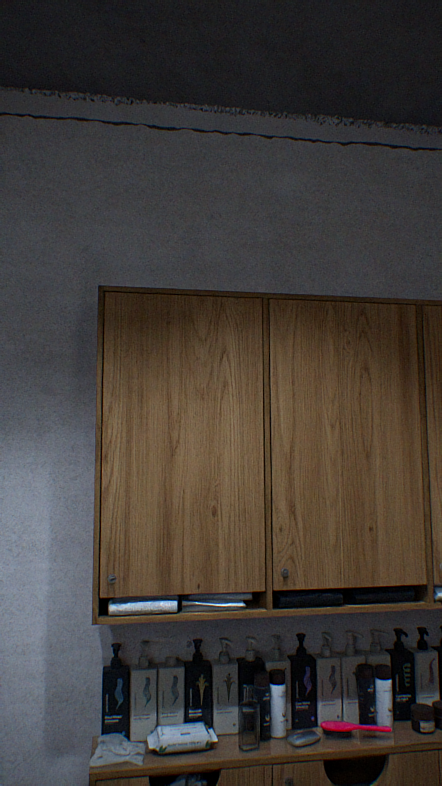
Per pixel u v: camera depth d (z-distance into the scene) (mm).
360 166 2302
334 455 1924
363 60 1995
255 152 2236
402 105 2248
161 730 1842
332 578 1879
